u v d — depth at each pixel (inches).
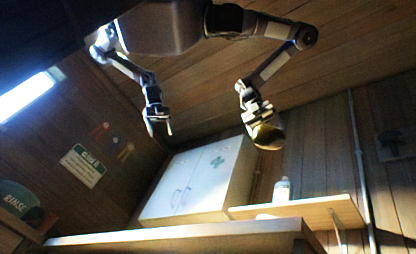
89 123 93.45
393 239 43.10
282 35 38.70
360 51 71.36
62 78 93.04
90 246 44.01
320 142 68.88
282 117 87.72
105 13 22.89
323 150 66.17
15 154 73.80
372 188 51.42
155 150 113.03
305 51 75.74
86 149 89.80
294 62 78.69
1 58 14.89
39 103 82.59
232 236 27.37
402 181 49.24
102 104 99.78
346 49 72.11
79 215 81.96
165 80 97.81
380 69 72.67
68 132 86.84
